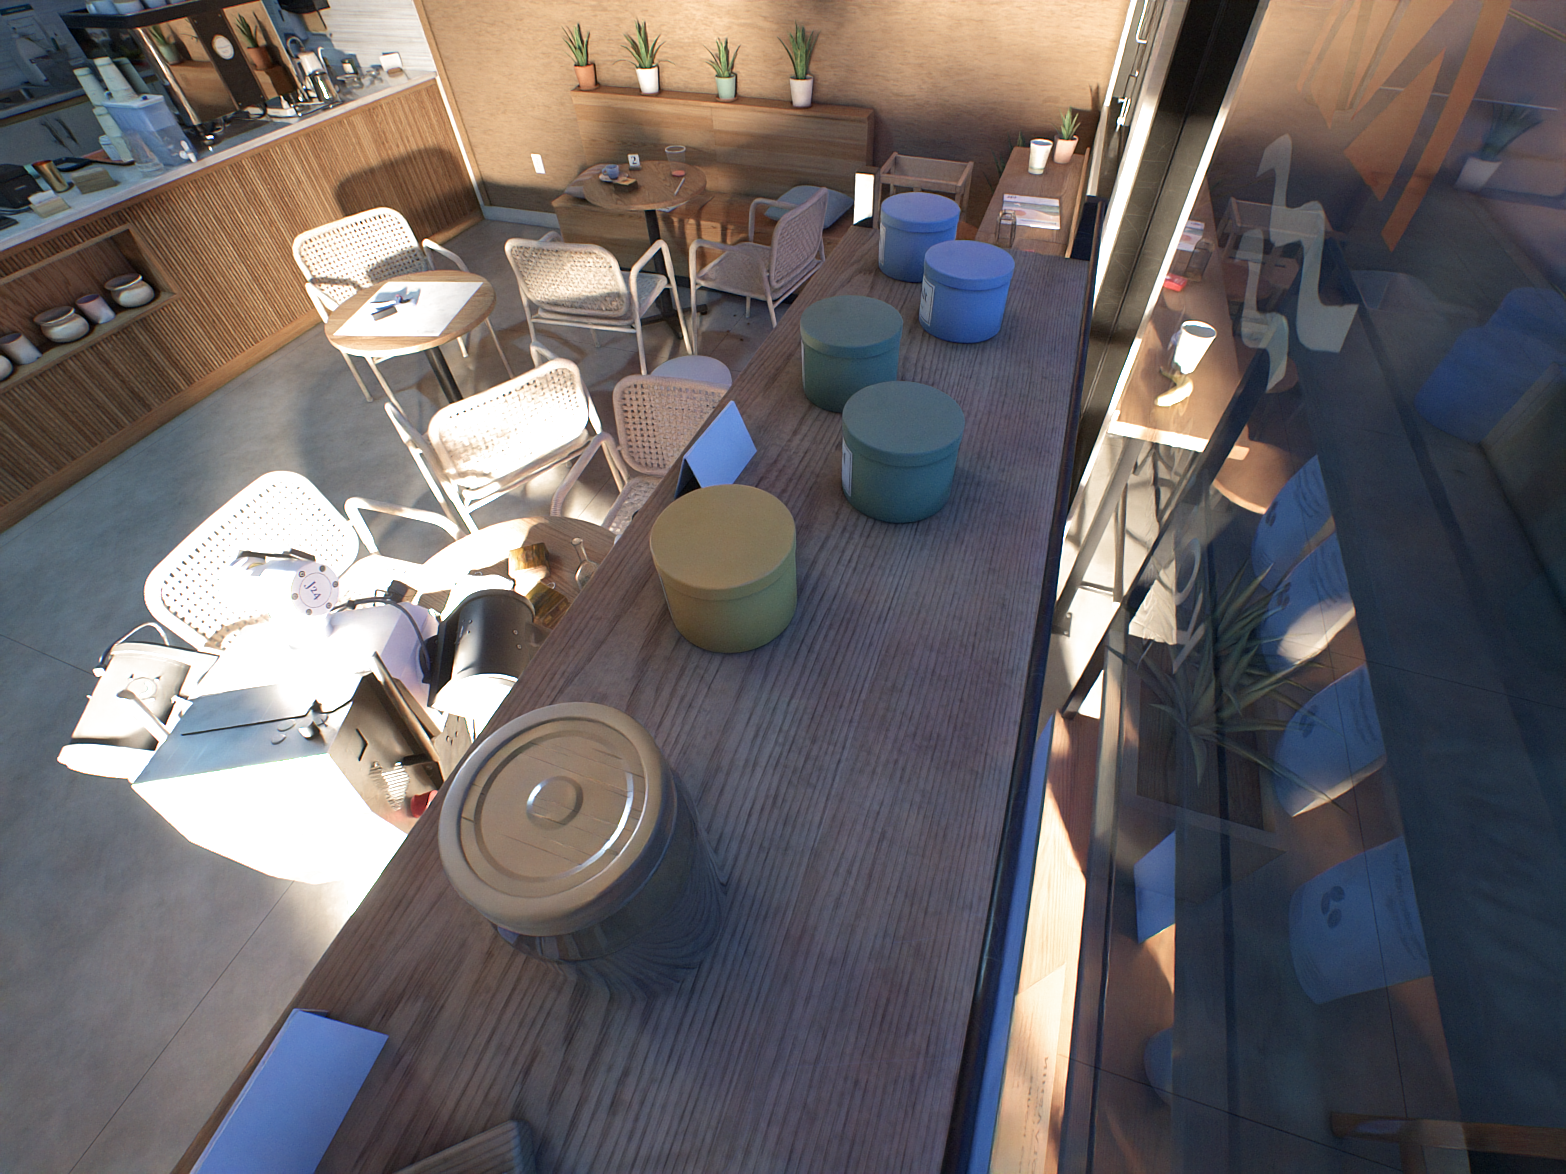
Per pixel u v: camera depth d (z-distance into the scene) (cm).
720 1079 26.3
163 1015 158.1
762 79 352.6
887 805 33.8
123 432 300.6
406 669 79.0
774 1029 27.5
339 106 354.0
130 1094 147.5
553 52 374.4
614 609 41.9
